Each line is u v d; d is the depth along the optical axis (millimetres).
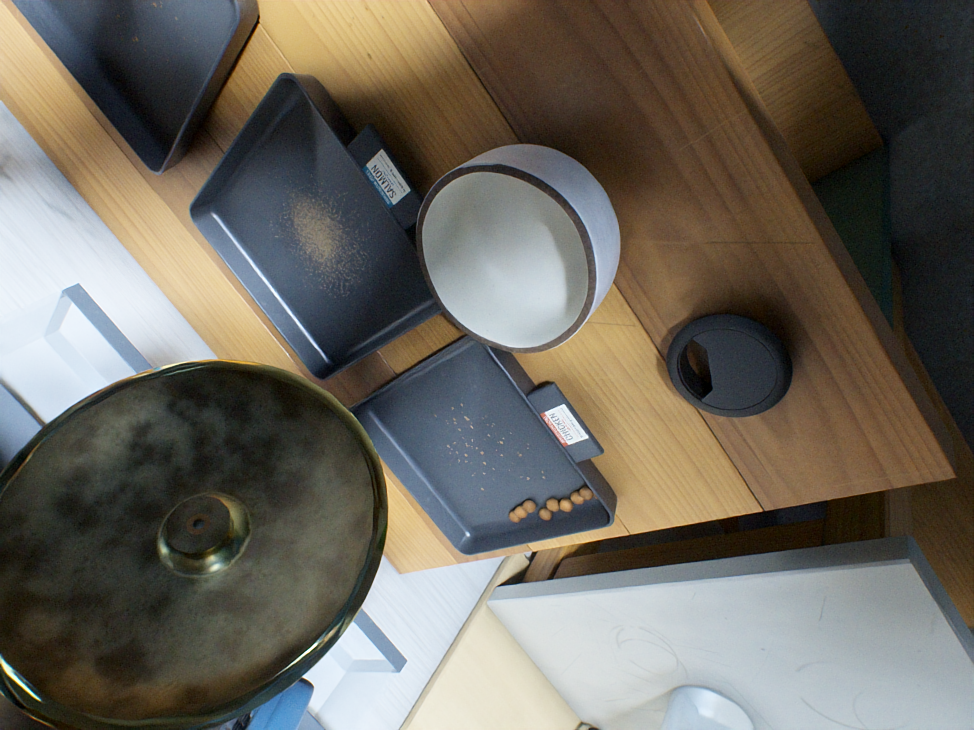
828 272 340
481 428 546
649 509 504
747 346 364
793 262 346
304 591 161
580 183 331
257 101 474
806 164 1004
